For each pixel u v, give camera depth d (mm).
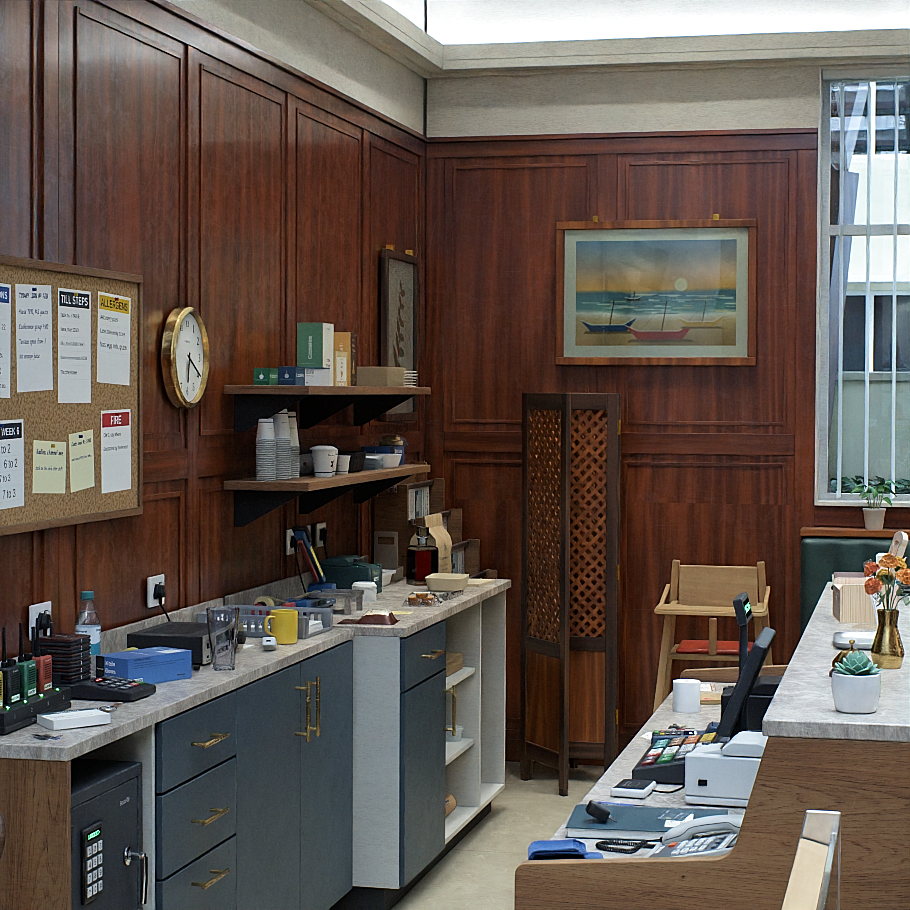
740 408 8323
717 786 3967
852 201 10618
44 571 4879
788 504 8288
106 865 4242
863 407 12060
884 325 22289
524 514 8132
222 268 6133
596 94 8430
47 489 4861
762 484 8311
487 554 8597
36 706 4228
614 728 8092
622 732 8480
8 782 3984
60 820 3960
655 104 8372
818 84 8198
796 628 8285
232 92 6202
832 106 10422
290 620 5570
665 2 8350
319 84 7020
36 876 3976
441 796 6472
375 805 6025
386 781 6015
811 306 8232
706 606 7842
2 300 4610
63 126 4954
